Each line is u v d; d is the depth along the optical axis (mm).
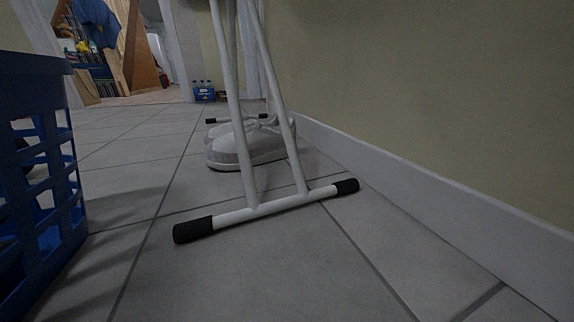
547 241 181
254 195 322
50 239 288
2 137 180
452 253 256
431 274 230
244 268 242
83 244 282
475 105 226
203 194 396
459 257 250
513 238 203
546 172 183
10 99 188
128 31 3000
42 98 222
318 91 581
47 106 228
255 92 1994
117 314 197
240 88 2000
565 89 165
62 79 258
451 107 250
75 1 2059
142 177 469
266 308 200
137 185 434
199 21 1666
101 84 2452
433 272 232
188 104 1731
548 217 187
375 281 223
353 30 397
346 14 409
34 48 1349
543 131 181
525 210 201
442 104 260
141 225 316
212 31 1728
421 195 297
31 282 205
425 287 216
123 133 851
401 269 236
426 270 235
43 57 215
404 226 303
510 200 211
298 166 364
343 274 232
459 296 207
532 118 186
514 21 186
